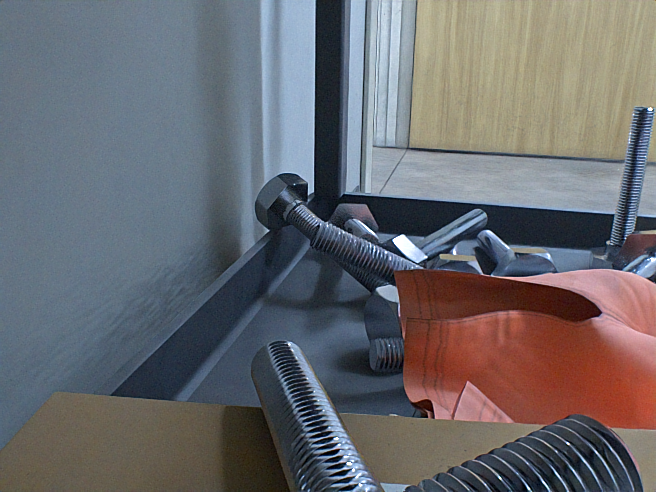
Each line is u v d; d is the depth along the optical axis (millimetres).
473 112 2032
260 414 172
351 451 123
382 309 346
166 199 404
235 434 163
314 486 113
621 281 271
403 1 2010
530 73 1951
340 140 550
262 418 170
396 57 2065
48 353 295
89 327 328
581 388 266
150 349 287
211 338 356
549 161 1980
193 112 432
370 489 111
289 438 132
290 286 465
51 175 285
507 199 1472
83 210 313
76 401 176
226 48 479
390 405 313
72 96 295
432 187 1581
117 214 346
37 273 282
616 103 1922
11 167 258
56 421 166
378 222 595
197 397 317
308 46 721
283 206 456
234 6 486
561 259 533
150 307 395
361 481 113
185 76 414
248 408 175
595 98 1931
